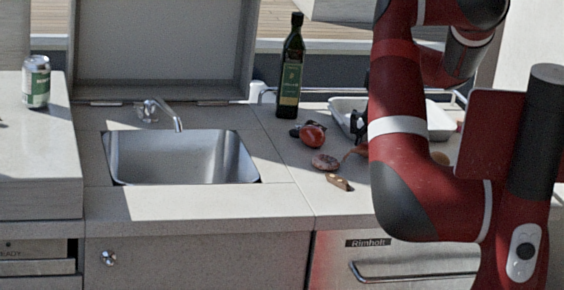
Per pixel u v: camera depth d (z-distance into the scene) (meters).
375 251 2.279
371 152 1.756
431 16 1.846
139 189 2.191
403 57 1.784
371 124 1.771
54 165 2.029
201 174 2.576
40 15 4.608
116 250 2.102
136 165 2.516
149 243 2.115
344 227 2.206
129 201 2.135
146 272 2.144
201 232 2.116
